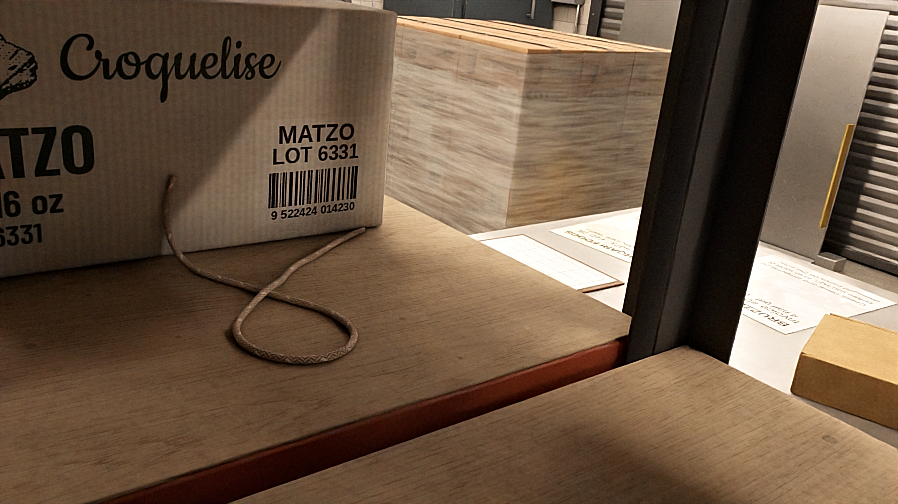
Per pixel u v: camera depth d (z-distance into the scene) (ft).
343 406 1.506
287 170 2.241
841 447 1.545
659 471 1.406
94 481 1.231
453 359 1.732
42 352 1.586
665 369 1.787
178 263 2.092
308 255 2.241
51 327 1.689
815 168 13.598
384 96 2.369
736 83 1.709
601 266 3.944
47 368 1.531
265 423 1.427
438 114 9.948
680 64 1.844
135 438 1.346
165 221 2.049
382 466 1.340
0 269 1.865
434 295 2.058
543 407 1.576
